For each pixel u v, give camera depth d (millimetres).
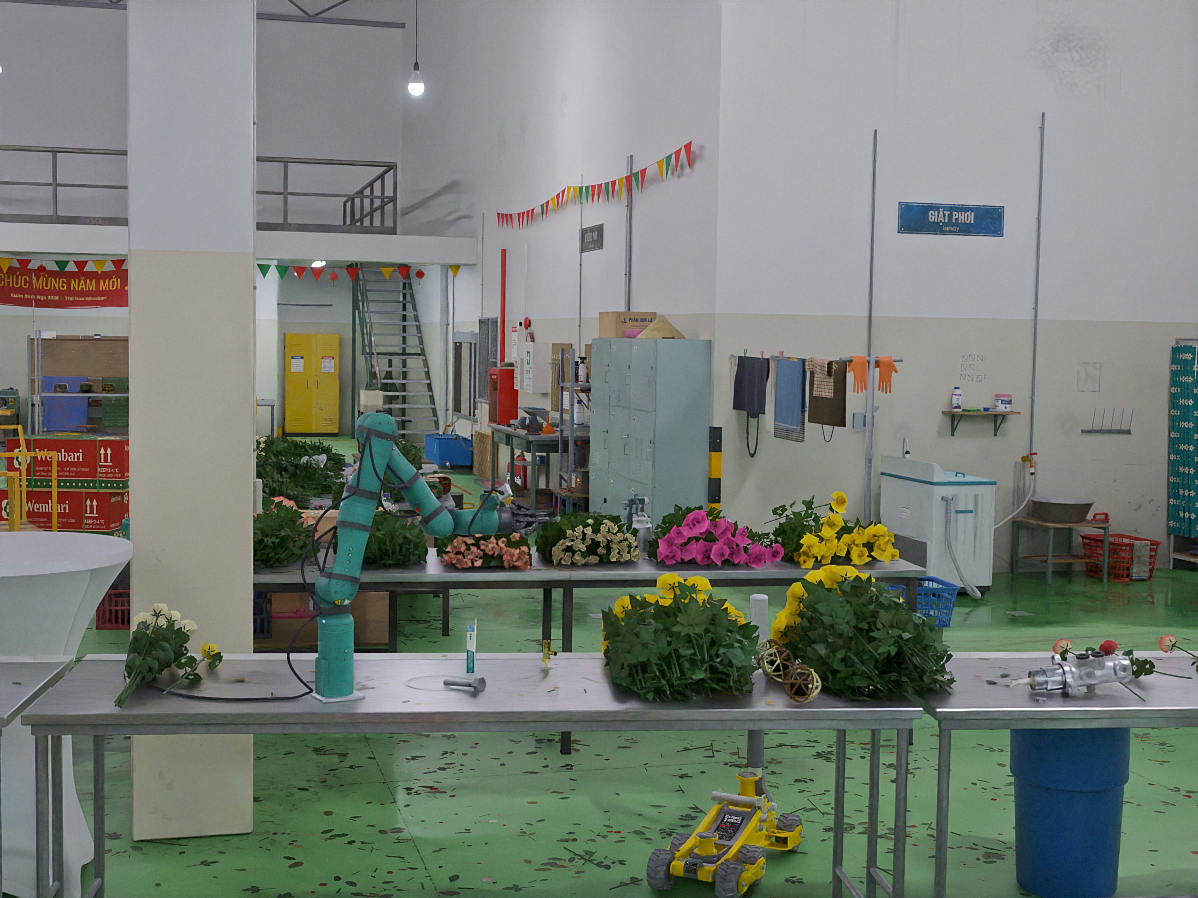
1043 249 12113
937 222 11858
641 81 13256
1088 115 12128
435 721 3922
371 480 4014
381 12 27161
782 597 10871
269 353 23277
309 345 26797
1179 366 12308
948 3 11753
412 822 5725
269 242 19797
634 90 13460
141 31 5258
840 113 11594
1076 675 4221
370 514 4024
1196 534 12214
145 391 5347
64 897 4842
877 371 11826
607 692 4161
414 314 25765
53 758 4471
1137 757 6787
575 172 15457
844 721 4038
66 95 25928
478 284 20441
